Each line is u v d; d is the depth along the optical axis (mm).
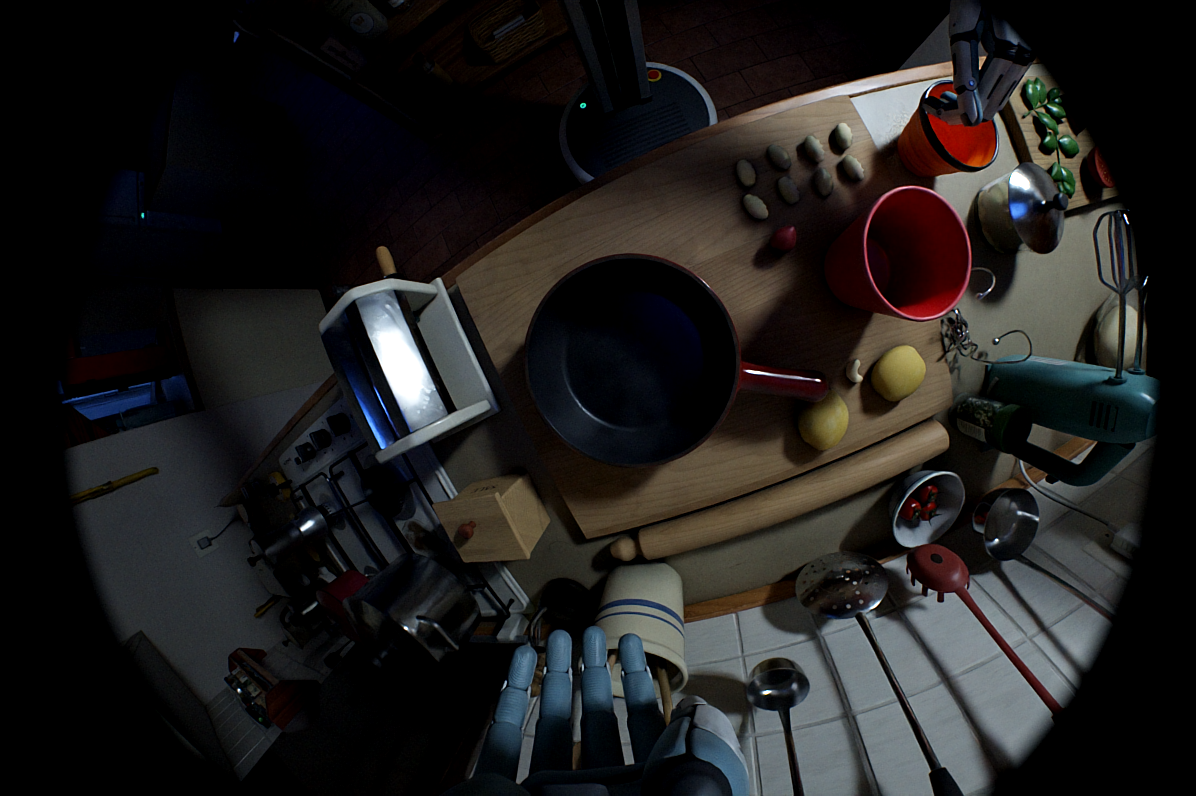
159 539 460
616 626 294
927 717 137
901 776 109
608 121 793
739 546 375
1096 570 111
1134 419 83
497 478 409
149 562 407
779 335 285
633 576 368
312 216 1369
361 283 1406
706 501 345
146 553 408
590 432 324
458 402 384
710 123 740
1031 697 89
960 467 286
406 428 271
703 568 394
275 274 1547
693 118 745
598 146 822
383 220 1288
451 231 1241
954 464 288
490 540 343
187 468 614
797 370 253
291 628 540
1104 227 143
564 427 309
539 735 90
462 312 365
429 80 938
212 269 1707
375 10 498
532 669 115
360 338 258
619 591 349
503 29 807
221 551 636
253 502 662
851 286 208
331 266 1423
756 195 254
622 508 368
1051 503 200
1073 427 141
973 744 95
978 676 135
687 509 352
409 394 276
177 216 1123
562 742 86
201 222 1317
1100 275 96
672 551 345
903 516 287
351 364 277
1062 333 205
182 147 696
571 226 296
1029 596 152
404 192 1230
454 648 330
